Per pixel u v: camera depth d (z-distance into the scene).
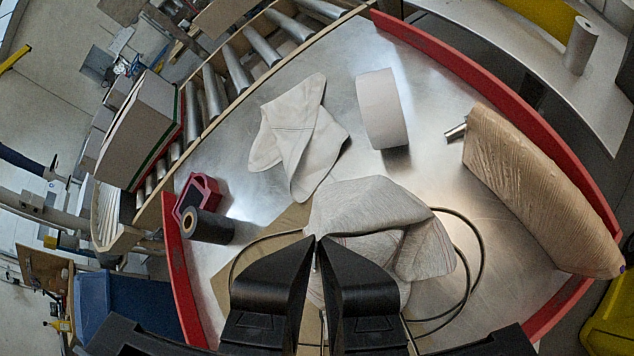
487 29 0.256
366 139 0.348
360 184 0.296
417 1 0.346
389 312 0.063
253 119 0.498
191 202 0.463
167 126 0.622
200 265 0.431
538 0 0.157
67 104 4.591
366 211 0.176
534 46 0.206
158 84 0.640
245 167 0.456
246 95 0.549
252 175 0.438
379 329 0.058
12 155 0.711
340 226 0.144
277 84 0.503
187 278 0.433
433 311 0.225
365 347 0.052
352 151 0.352
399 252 0.243
